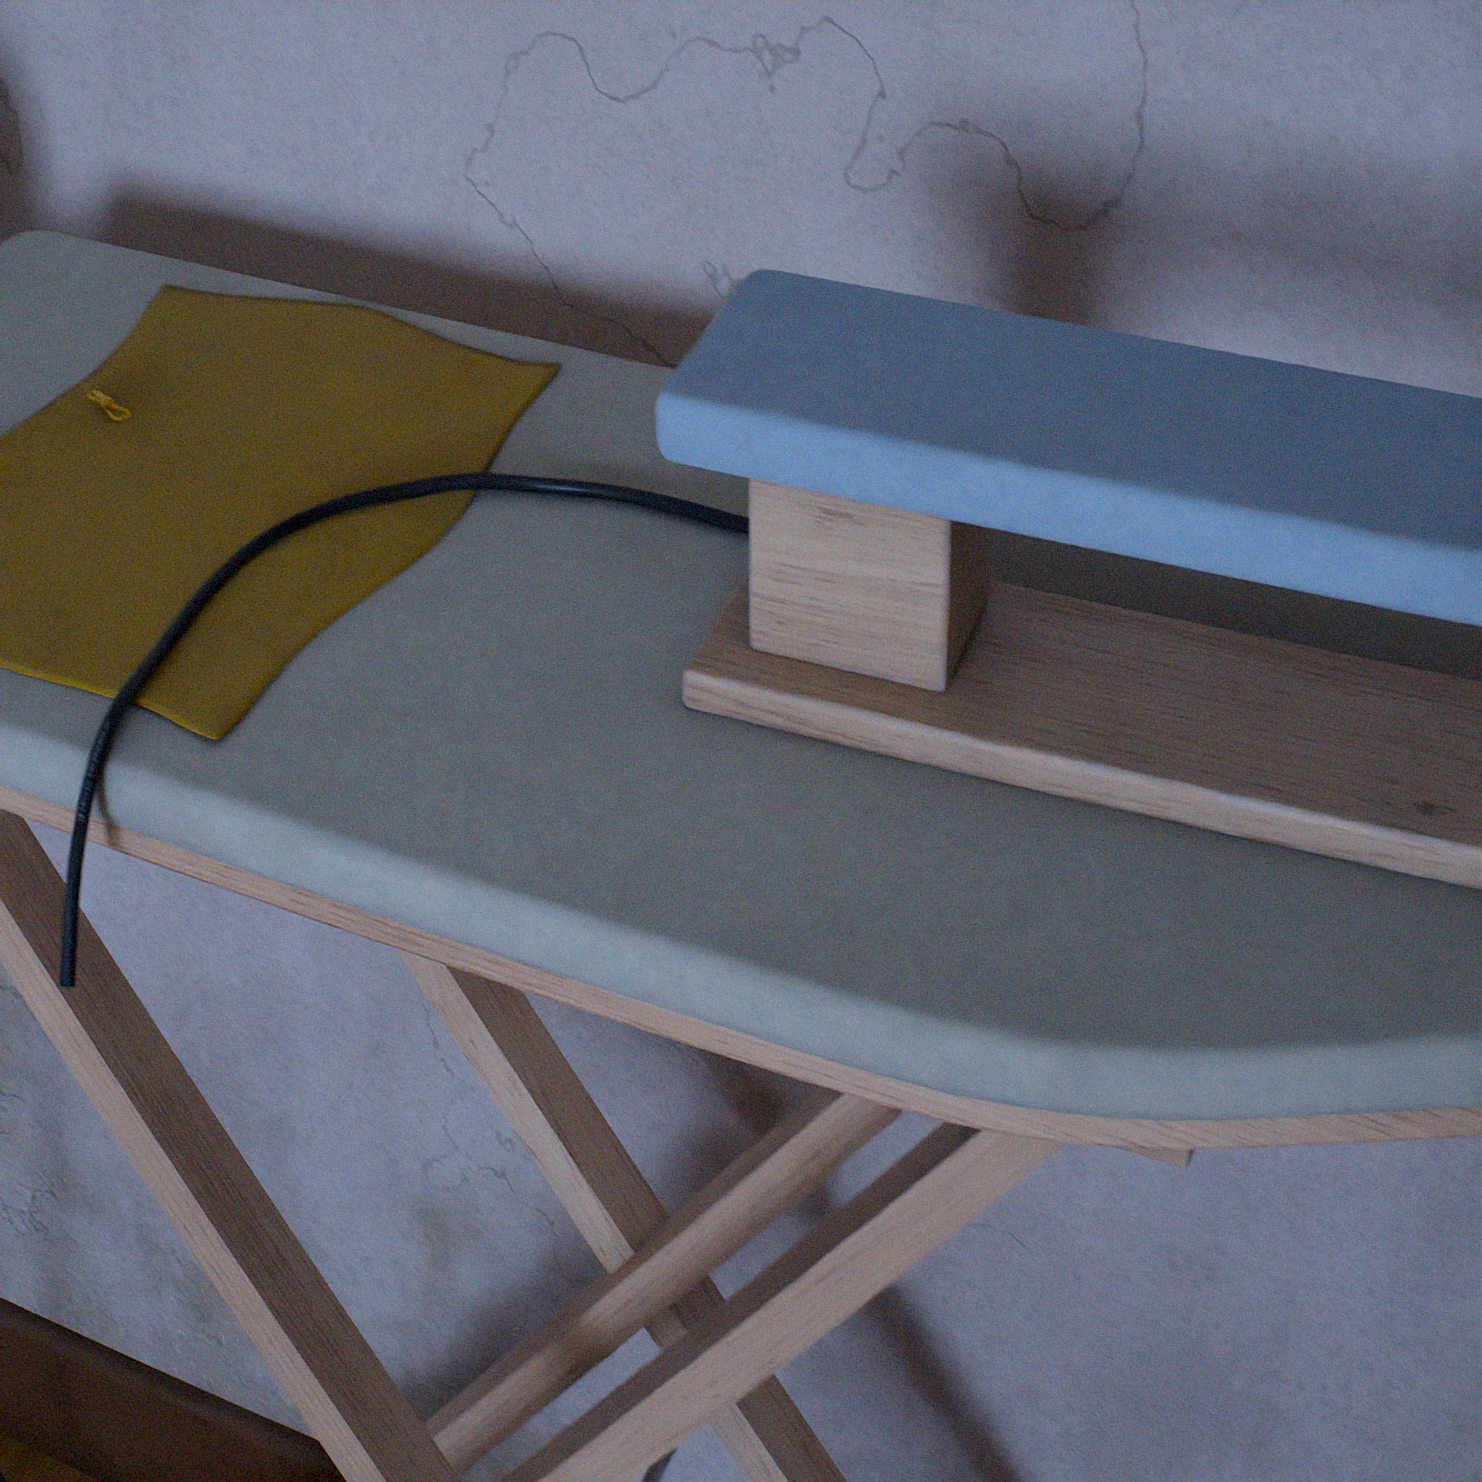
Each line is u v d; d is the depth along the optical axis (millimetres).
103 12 1462
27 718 1017
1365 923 890
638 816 959
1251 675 993
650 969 900
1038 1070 849
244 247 1467
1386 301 1186
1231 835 936
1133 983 871
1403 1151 1311
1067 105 1228
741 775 978
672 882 926
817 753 988
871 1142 1460
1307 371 973
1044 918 902
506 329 1405
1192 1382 1412
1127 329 1247
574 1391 1624
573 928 912
